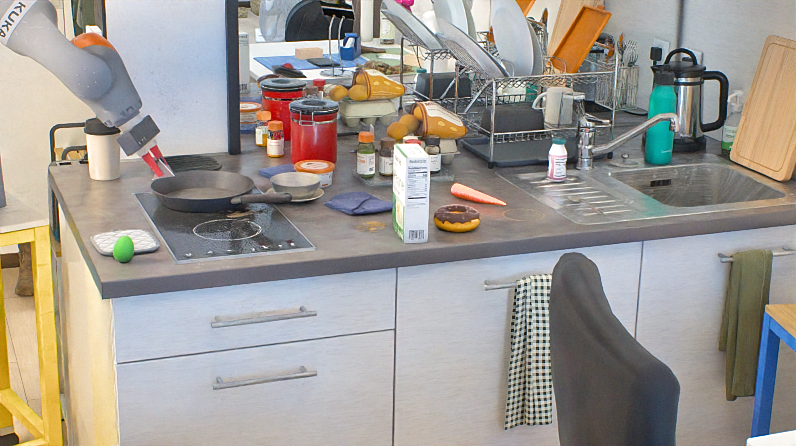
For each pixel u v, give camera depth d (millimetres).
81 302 3087
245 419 2781
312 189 3062
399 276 2812
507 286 2864
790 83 3348
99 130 3177
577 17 3581
